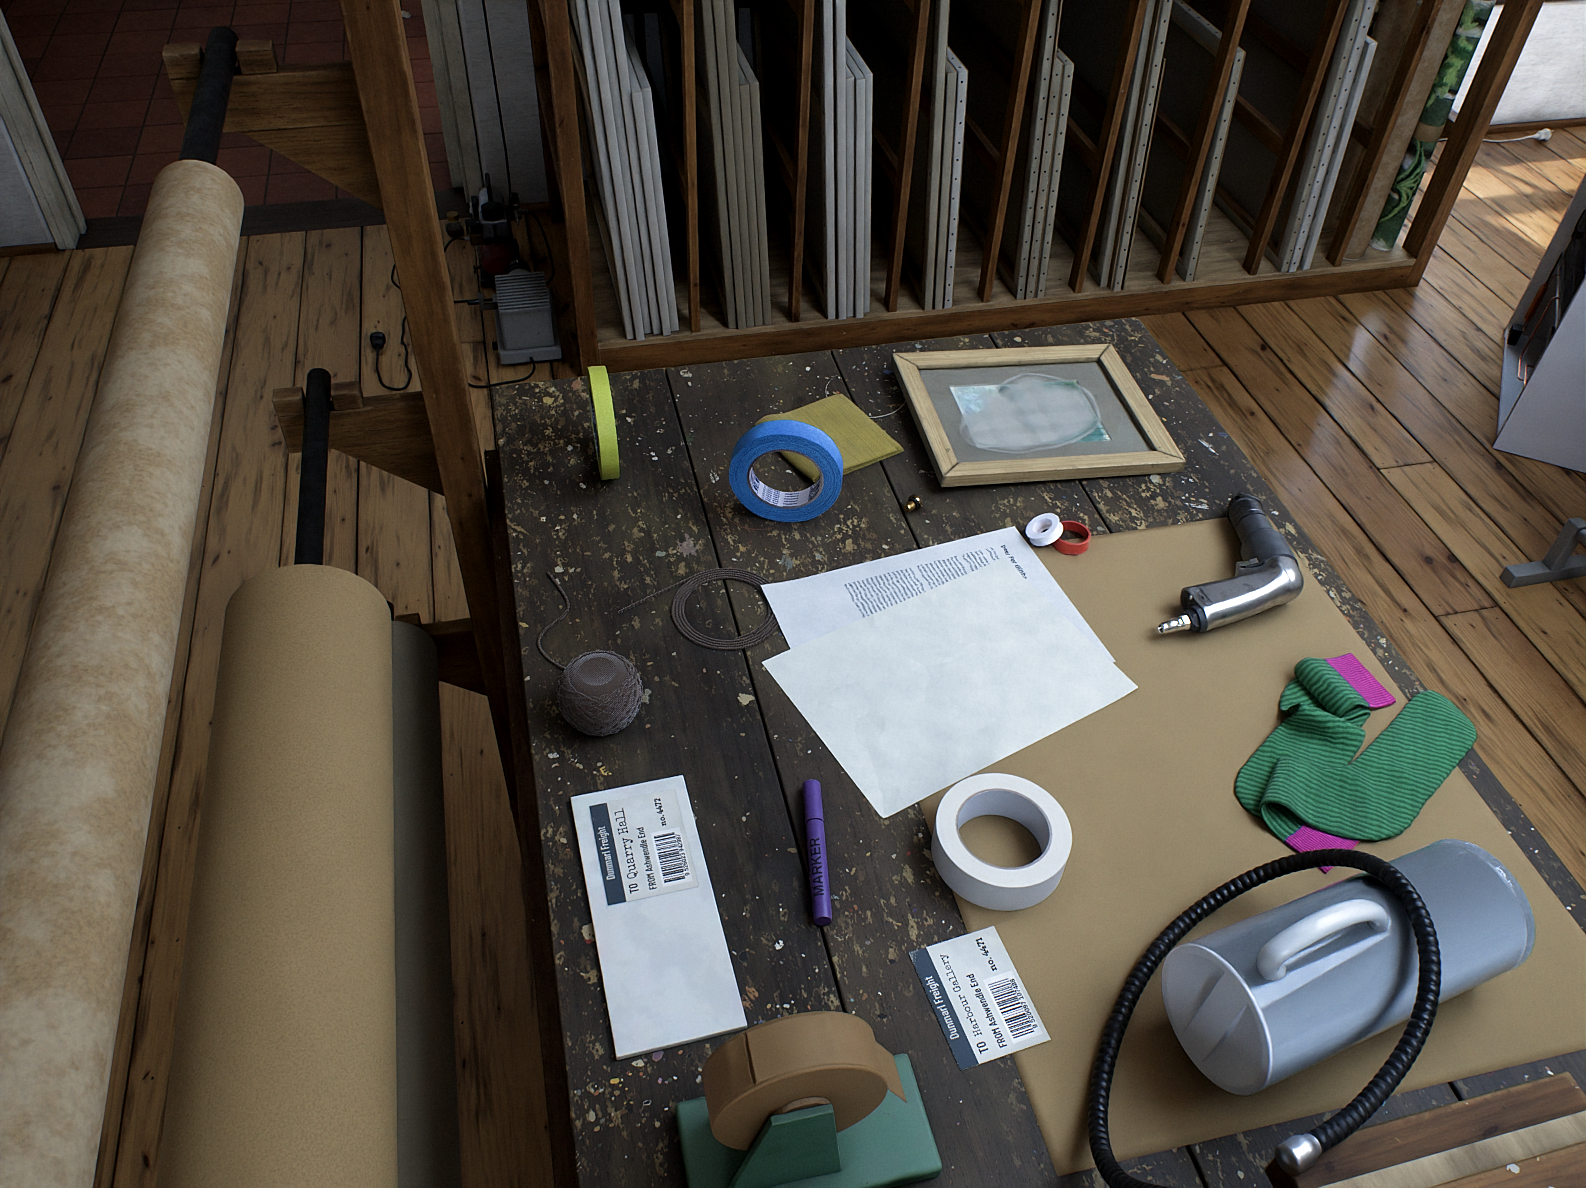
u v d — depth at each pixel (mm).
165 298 769
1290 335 3250
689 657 1207
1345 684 1180
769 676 1193
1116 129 2891
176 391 714
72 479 2705
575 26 2978
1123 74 2798
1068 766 1126
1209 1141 891
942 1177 867
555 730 1138
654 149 2685
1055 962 987
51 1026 444
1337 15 2817
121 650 570
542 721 1145
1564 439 2839
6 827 496
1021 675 1201
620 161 2687
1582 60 4071
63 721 533
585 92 2750
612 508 1359
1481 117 3098
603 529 1334
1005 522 1362
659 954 975
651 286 2909
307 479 1207
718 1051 781
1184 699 1187
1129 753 1139
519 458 1415
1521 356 3082
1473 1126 802
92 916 481
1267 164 3303
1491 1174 746
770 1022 773
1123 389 1521
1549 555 2577
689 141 2674
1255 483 1423
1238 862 1058
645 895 1011
